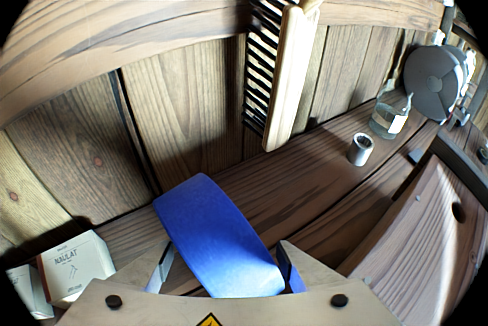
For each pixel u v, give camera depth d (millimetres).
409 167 403
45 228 249
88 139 223
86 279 213
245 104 295
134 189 315
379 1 288
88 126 214
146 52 183
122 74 203
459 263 133
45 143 188
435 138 225
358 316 54
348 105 509
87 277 215
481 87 501
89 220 298
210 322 56
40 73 130
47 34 114
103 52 158
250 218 336
